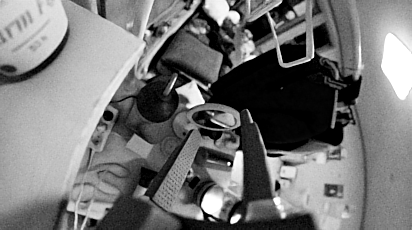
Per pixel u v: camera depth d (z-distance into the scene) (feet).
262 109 1.394
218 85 2.622
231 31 5.766
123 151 1.233
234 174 5.482
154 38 2.423
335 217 3.561
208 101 2.679
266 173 0.168
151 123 1.445
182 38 3.449
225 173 2.039
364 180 3.104
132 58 0.244
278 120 1.099
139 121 1.366
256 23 8.449
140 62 2.172
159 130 1.538
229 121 1.159
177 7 2.858
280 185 7.844
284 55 1.359
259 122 1.390
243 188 0.169
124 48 0.231
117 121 1.258
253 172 0.185
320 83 0.848
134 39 0.247
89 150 1.007
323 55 6.778
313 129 0.779
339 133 0.949
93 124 0.196
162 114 0.881
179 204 1.458
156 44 2.475
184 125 1.685
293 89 1.147
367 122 3.507
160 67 3.864
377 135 2.383
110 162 1.118
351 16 0.319
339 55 5.792
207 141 1.939
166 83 0.932
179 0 2.895
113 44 0.216
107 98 0.220
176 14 2.940
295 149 1.523
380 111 2.090
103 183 1.009
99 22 0.196
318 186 5.925
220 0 4.002
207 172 1.829
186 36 3.545
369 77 2.615
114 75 0.213
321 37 8.512
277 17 8.097
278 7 8.092
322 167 6.397
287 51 1.409
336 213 3.663
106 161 1.094
